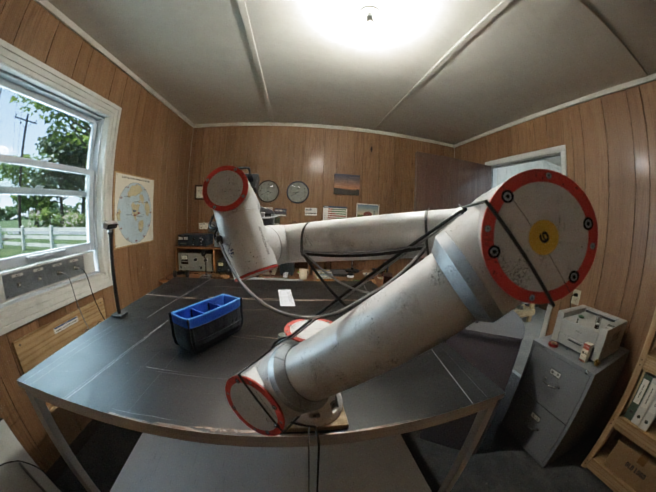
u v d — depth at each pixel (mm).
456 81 1438
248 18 927
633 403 546
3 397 379
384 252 373
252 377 320
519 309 2918
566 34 627
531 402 1049
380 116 2337
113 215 1328
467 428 1084
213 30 986
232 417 461
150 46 984
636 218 807
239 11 867
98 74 895
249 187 390
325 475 834
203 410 464
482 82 1360
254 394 314
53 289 824
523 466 848
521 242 169
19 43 335
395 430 484
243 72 1504
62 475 505
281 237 441
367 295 298
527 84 1197
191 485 662
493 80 1293
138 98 1378
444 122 2252
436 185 2232
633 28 356
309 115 2420
